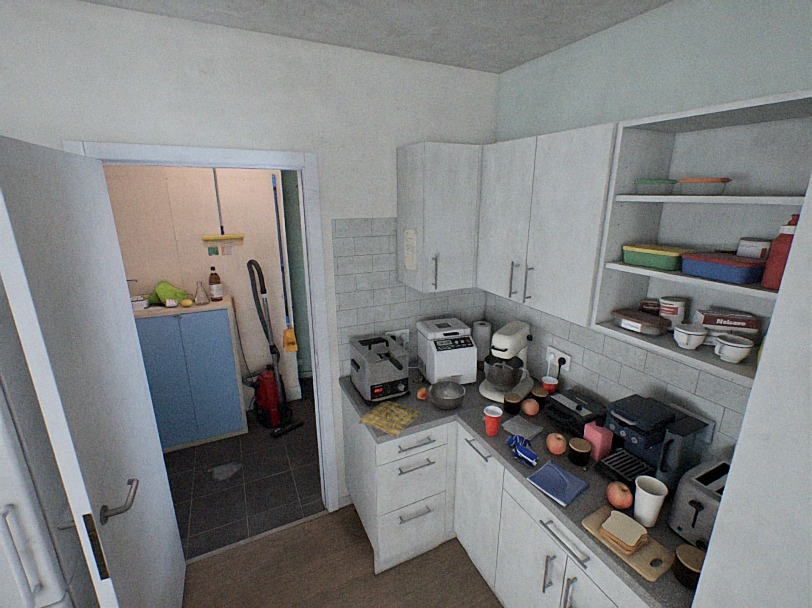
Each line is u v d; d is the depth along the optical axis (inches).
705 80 50.47
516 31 62.85
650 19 55.68
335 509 94.19
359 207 78.69
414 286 79.21
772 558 30.98
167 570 65.50
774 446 29.98
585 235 54.83
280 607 72.27
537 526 56.96
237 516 92.51
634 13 56.41
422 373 86.69
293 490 100.64
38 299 34.73
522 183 64.91
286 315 132.66
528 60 76.55
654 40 55.53
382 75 74.27
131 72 57.75
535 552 58.11
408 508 74.64
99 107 57.11
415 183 73.38
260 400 124.81
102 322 49.81
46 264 37.00
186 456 113.42
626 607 44.34
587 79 65.96
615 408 53.99
